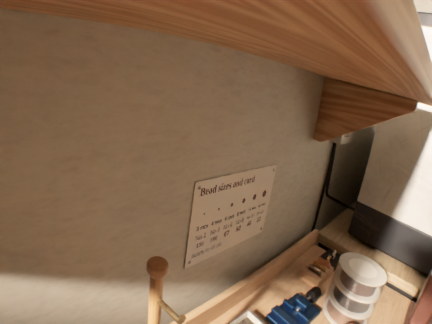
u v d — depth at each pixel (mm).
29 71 206
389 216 682
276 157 527
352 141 868
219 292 525
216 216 442
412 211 635
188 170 373
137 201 328
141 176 322
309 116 583
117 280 337
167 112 323
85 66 240
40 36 204
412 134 623
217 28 177
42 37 206
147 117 305
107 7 144
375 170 702
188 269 434
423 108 598
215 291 514
